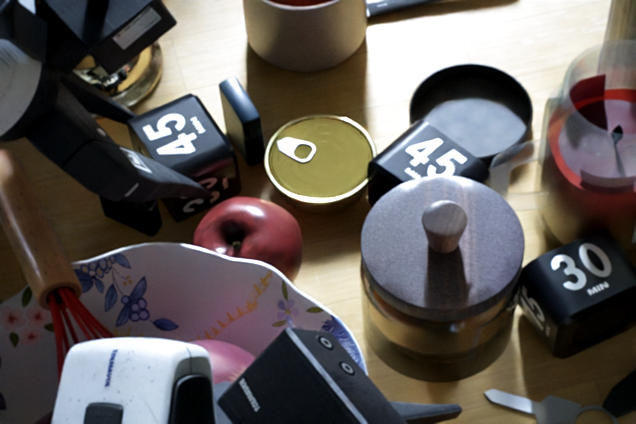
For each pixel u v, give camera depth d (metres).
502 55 1.169
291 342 0.689
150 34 0.920
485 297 0.958
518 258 0.970
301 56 1.141
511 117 1.142
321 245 1.100
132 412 0.671
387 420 0.681
